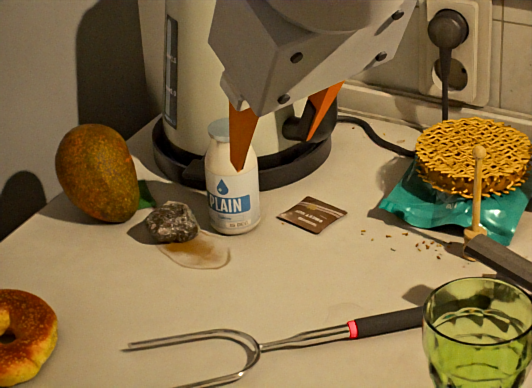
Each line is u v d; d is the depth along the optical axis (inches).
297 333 42.50
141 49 58.08
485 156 48.26
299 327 42.78
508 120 52.41
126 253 46.70
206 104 49.14
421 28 52.41
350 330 41.81
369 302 43.89
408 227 47.83
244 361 41.29
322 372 40.75
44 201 53.62
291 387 40.15
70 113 54.12
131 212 47.98
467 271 45.33
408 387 40.04
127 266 45.99
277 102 24.18
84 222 48.53
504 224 46.98
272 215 48.72
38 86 51.79
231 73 24.50
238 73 24.22
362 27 22.38
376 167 51.61
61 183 47.81
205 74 48.69
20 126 51.23
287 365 41.08
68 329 42.87
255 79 23.68
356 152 52.67
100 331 42.75
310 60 23.51
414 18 52.68
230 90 24.89
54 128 53.30
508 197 47.84
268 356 41.49
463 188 47.29
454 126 50.04
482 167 47.34
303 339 41.49
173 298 44.29
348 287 44.66
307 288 44.66
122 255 46.59
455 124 49.99
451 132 49.57
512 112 52.50
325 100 27.36
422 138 49.20
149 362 41.32
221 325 42.94
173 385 40.32
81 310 43.77
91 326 43.00
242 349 41.83
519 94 52.11
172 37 49.13
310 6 21.78
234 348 41.88
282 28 22.72
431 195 48.62
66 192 47.88
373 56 24.97
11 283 45.19
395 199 48.35
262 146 49.81
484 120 50.33
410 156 52.11
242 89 24.35
